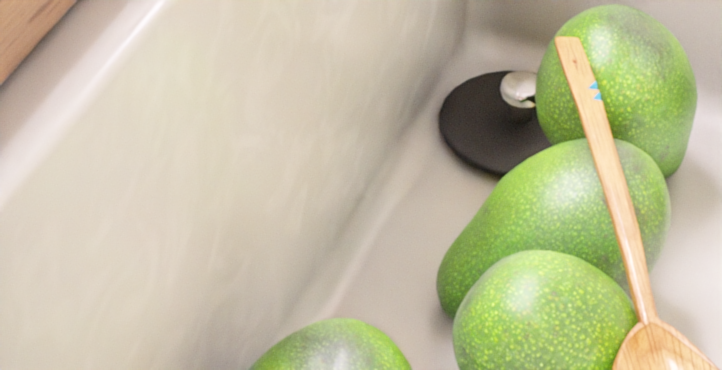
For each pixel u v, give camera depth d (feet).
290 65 2.155
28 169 1.618
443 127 2.709
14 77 1.680
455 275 2.389
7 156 1.608
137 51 1.753
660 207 2.320
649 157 2.363
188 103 1.902
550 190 2.305
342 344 2.037
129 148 1.796
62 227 1.705
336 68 2.314
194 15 1.855
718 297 2.521
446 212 2.615
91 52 1.713
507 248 2.324
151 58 1.786
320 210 2.412
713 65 2.744
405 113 2.658
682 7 2.705
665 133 2.491
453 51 2.809
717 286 2.536
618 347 2.123
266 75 2.091
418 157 2.687
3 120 1.637
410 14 2.547
